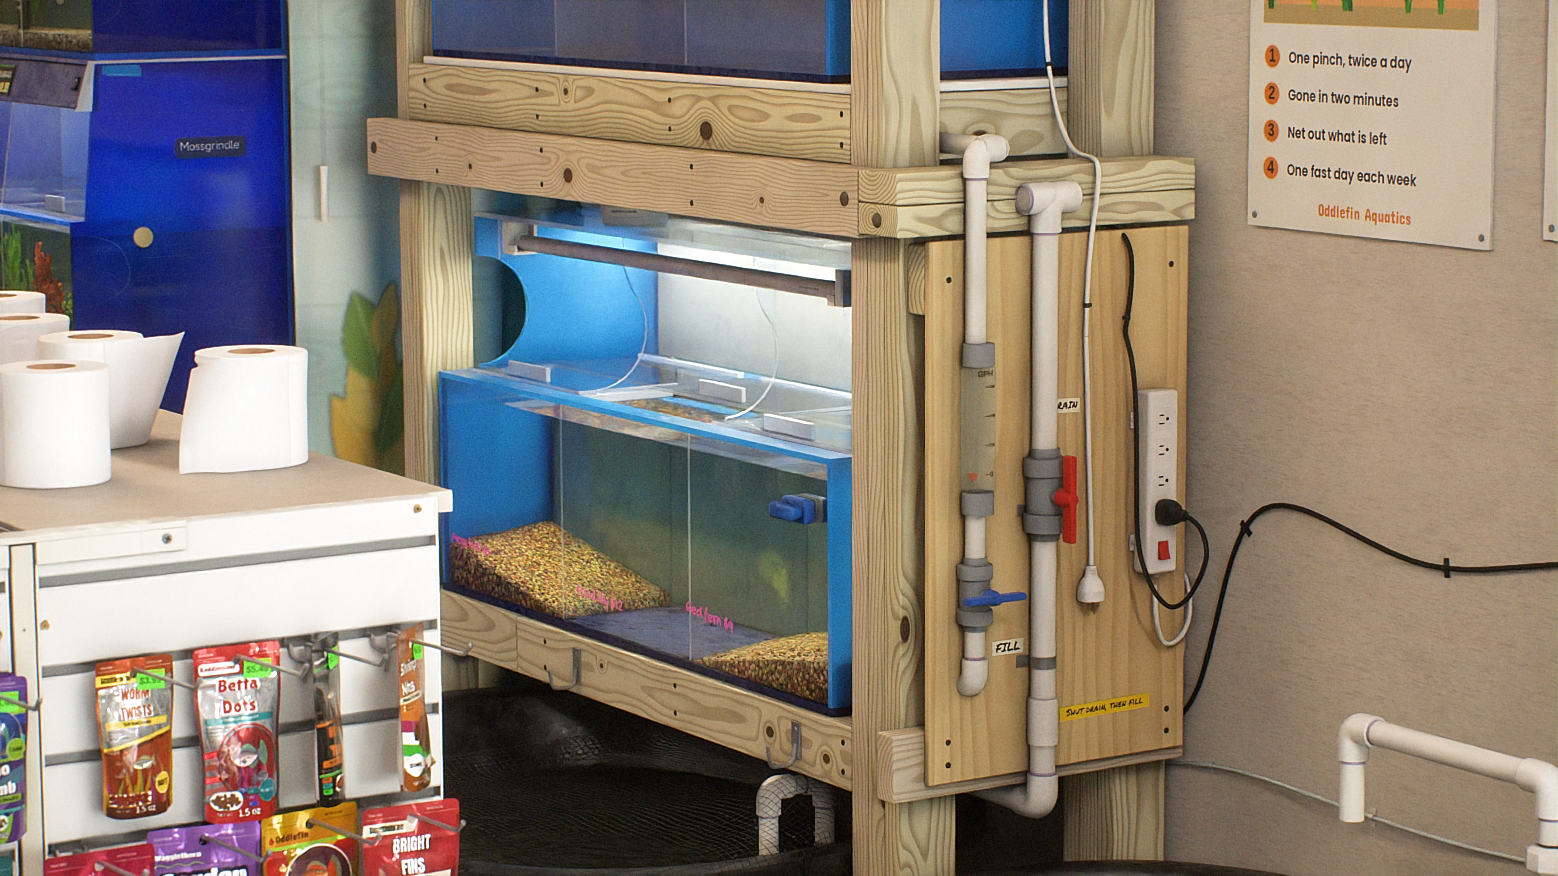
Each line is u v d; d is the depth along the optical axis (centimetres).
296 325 598.4
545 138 531.8
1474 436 446.5
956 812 506.2
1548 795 357.9
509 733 585.8
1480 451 445.8
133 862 305.4
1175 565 484.7
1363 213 459.1
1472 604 449.2
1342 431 466.8
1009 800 482.3
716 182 493.1
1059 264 472.1
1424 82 447.8
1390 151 454.0
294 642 319.5
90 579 308.3
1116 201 475.8
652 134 513.6
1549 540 437.1
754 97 490.4
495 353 612.2
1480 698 449.4
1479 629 448.5
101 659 308.4
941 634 468.9
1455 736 453.7
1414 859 462.0
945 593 468.4
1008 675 475.6
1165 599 488.4
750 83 492.0
